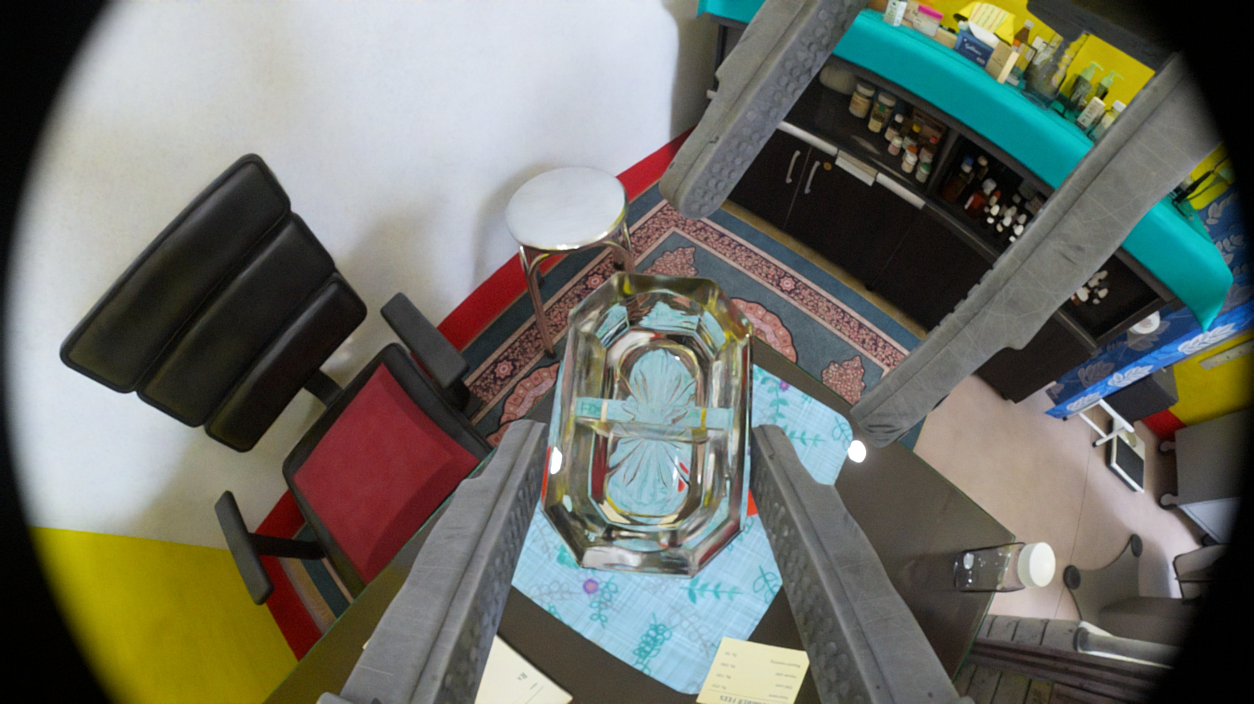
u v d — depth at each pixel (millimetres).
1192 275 421
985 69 691
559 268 1523
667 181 105
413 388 817
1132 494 923
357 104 604
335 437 668
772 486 95
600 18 921
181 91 313
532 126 1033
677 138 1663
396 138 733
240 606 671
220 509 481
